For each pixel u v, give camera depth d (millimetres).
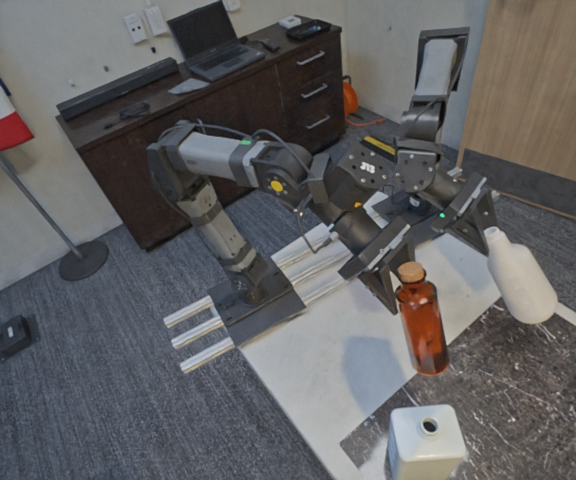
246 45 2099
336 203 505
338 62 2209
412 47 2273
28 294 2108
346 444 710
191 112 1841
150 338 1798
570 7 1385
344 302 919
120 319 1898
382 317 877
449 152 2395
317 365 823
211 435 1461
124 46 1888
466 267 934
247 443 1423
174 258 2128
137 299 1969
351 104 2712
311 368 820
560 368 743
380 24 2373
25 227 2071
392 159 2419
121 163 1770
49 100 1822
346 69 2828
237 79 1877
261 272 827
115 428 1532
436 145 612
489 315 840
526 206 2002
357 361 816
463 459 665
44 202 2061
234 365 1643
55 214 2131
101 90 1823
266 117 2119
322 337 866
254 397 1537
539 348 775
